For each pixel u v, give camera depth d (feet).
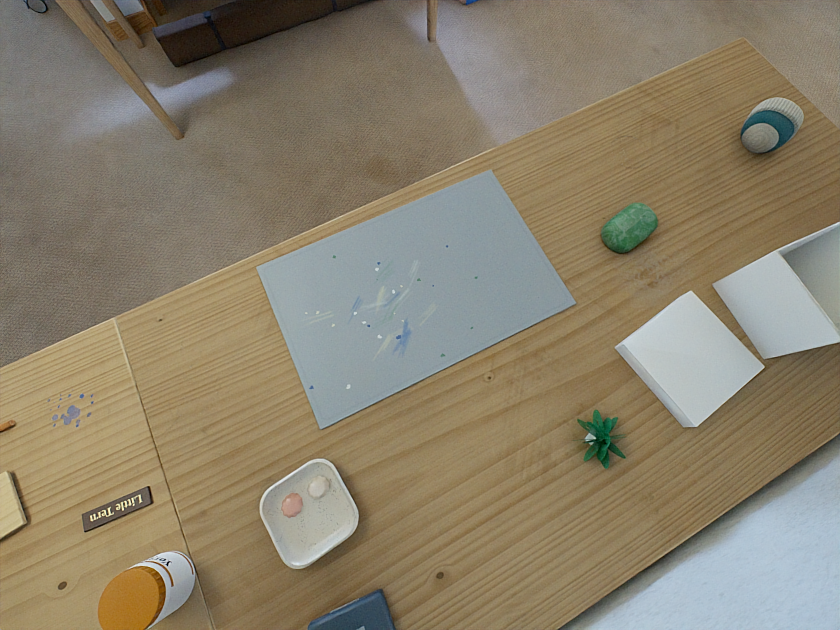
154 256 5.098
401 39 6.331
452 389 1.710
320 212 5.336
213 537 1.522
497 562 1.511
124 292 4.941
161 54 6.153
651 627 1.304
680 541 1.543
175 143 5.644
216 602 1.457
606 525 1.557
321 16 6.352
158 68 6.065
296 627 1.437
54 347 1.739
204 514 1.546
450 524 1.549
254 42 6.261
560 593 1.483
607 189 2.037
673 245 1.943
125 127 5.716
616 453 1.580
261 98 5.918
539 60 6.241
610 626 1.412
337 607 1.458
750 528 1.509
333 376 1.709
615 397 1.711
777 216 2.003
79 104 5.830
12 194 5.346
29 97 5.855
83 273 5.010
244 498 1.565
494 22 6.480
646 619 1.350
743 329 1.810
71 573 1.478
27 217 5.242
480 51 6.279
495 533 1.542
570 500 1.582
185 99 5.890
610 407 1.697
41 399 1.670
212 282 1.844
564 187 2.036
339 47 6.257
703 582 1.371
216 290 1.832
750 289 1.700
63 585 1.466
